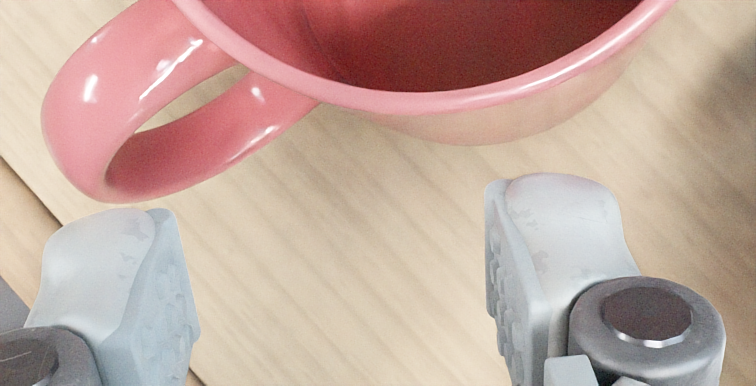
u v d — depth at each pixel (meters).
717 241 0.206
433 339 0.215
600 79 0.144
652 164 0.207
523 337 0.091
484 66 0.208
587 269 0.090
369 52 0.212
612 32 0.113
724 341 0.082
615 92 0.209
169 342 0.100
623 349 0.080
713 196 0.206
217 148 0.200
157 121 0.225
